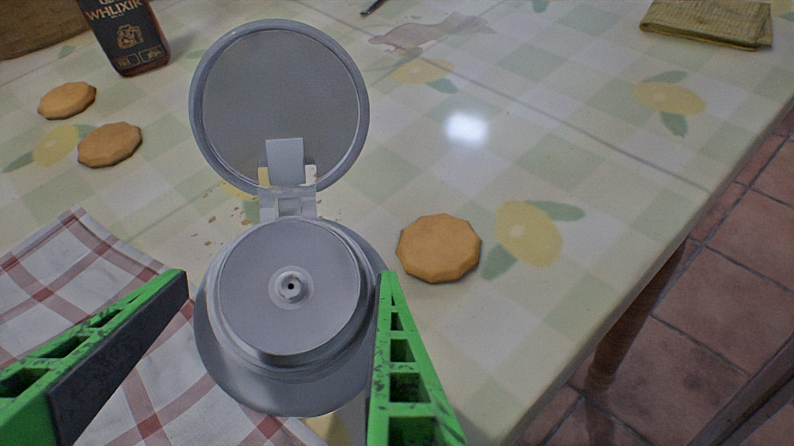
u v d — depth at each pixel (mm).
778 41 439
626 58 444
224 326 127
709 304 1132
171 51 532
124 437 271
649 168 358
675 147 369
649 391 1024
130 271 344
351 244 138
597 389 993
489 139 394
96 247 362
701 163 357
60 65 538
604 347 881
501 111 414
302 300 128
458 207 353
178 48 534
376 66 474
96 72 520
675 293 1158
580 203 344
